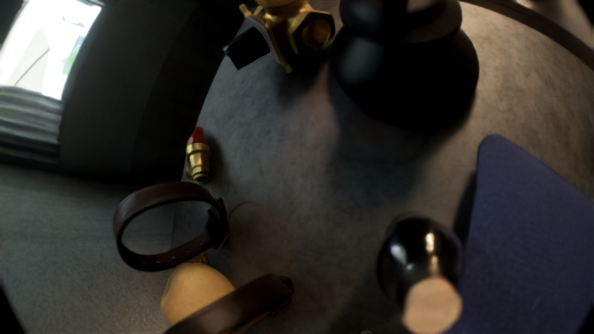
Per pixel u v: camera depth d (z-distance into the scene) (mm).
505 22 82
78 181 313
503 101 93
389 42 82
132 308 146
